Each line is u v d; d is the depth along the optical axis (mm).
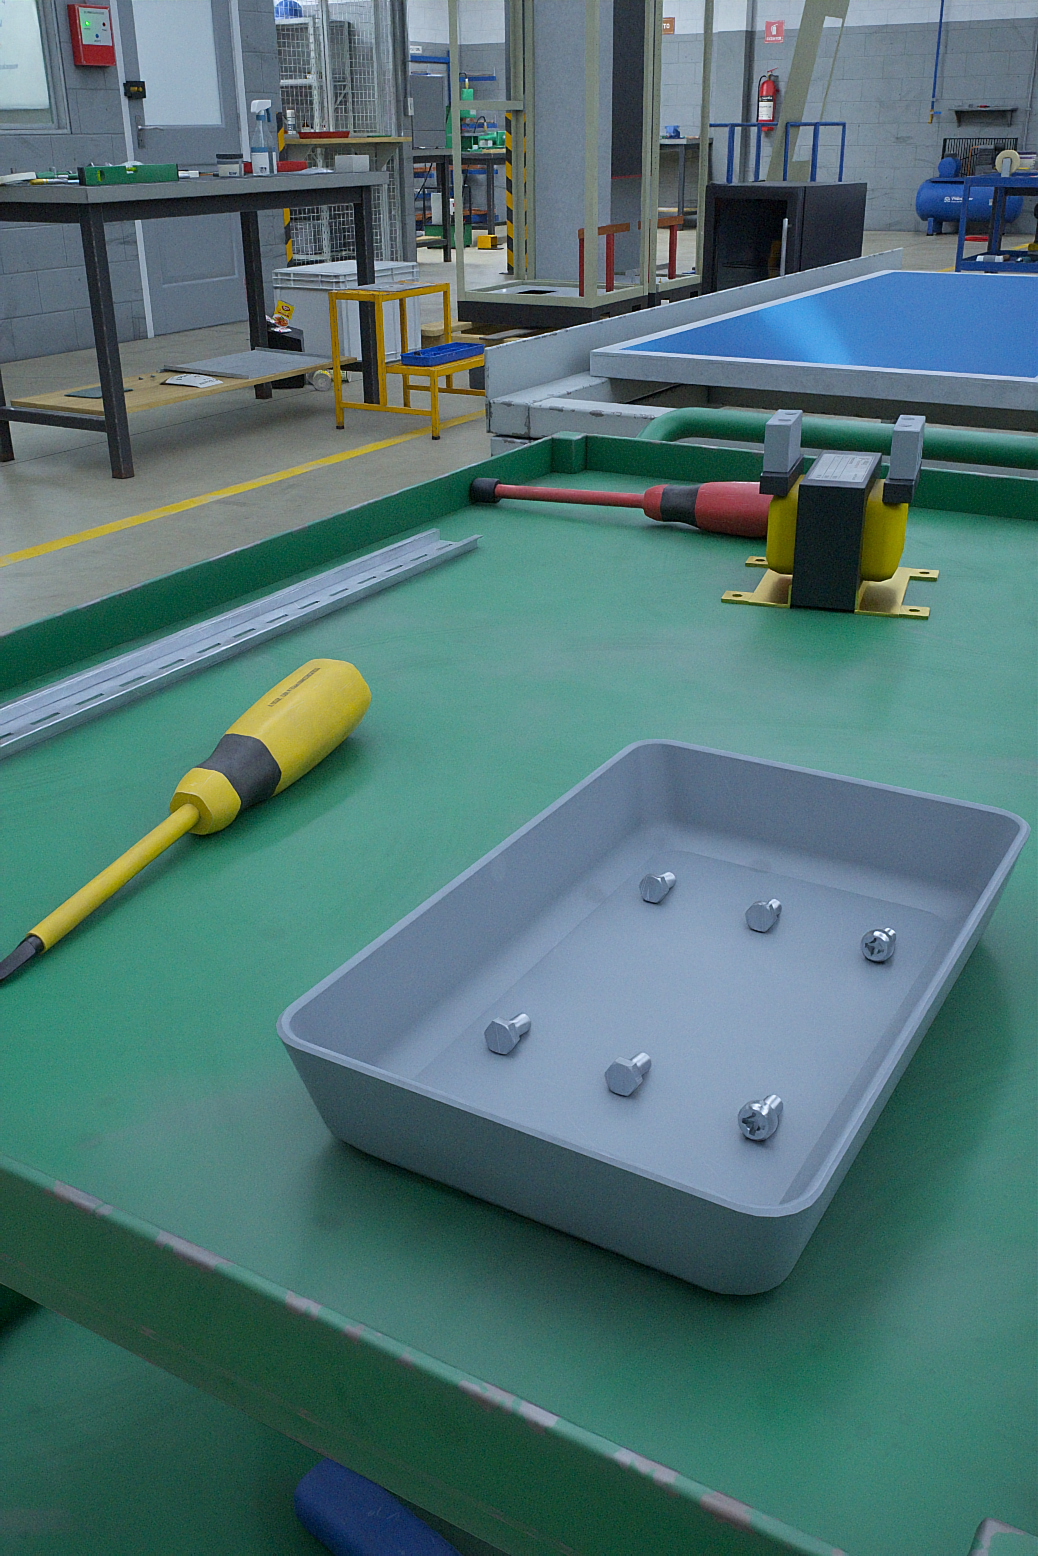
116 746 565
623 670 637
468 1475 252
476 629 692
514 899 410
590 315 6757
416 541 819
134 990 404
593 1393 273
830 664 641
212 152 7764
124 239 7336
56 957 421
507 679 628
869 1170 331
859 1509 250
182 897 453
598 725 579
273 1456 631
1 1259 312
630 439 986
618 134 7206
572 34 7046
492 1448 246
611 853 456
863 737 564
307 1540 594
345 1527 573
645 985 396
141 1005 397
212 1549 590
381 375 5041
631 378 1327
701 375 1291
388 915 441
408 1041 366
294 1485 618
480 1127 299
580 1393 273
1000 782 524
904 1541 244
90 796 523
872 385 1215
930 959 406
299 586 735
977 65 13506
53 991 404
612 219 7851
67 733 578
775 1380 276
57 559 3670
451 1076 359
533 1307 293
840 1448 261
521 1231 314
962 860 430
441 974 380
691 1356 281
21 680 631
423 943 374
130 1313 292
